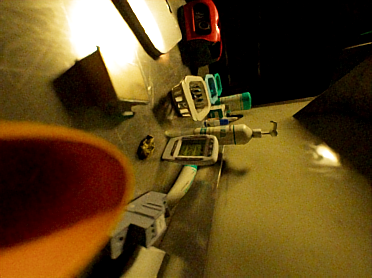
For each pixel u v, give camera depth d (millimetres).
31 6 83
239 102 559
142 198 146
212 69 2064
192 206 218
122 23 150
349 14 1317
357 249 136
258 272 138
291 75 1506
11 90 72
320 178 221
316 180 219
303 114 460
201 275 138
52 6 92
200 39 303
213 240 176
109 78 98
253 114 599
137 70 126
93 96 113
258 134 280
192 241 170
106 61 96
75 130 99
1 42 71
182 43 319
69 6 102
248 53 1783
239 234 175
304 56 1634
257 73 1540
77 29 106
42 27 87
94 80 104
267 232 169
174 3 295
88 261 99
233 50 1711
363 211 164
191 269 144
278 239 160
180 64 297
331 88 384
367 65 329
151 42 181
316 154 273
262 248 155
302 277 128
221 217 201
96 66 97
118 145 131
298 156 281
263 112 590
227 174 284
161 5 206
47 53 88
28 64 79
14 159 70
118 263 111
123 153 136
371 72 321
